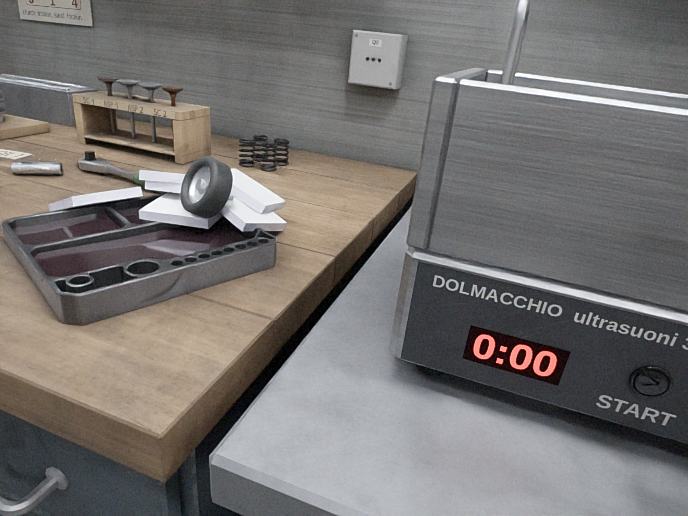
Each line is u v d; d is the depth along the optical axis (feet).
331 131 2.984
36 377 0.996
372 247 2.386
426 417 1.003
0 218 1.693
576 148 0.798
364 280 1.534
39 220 1.606
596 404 0.959
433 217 0.935
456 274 0.959
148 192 2.083
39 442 1.229
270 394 1.021
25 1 3.401
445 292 0.982
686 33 2.190
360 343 1.221
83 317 1.164
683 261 0.805
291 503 0.825
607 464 0.931
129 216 1.740
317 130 3.014
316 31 2.782
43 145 2.606
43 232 1.551
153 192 2.089
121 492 1.177
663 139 0.749
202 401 1.010
